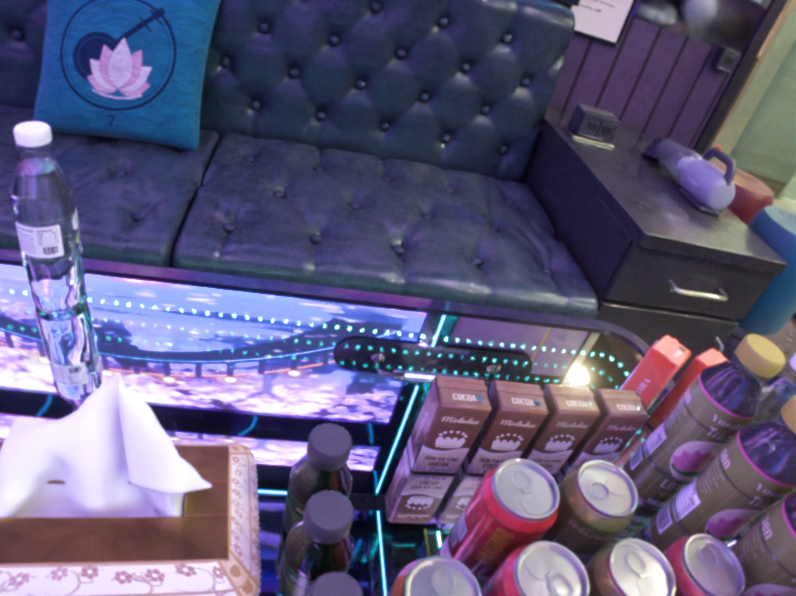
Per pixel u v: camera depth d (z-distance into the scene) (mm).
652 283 1208
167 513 336
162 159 1262
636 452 566
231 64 1419
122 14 1176
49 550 295
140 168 1218
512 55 1484
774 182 3972
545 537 450
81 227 985
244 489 375
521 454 533
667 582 368
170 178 1204
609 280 1216
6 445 316
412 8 1376
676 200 1329
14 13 1244
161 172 1216
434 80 1501
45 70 1196
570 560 370
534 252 1335
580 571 362
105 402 324
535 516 387
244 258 1048
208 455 376
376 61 1450
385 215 1287
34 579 286
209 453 377
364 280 1102
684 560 385
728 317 1354
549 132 1580
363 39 1411
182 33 1226
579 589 351
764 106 3536
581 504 414
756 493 414
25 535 297
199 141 1390
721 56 1638
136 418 317
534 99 1567
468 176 1594
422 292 1132
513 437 510
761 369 438
